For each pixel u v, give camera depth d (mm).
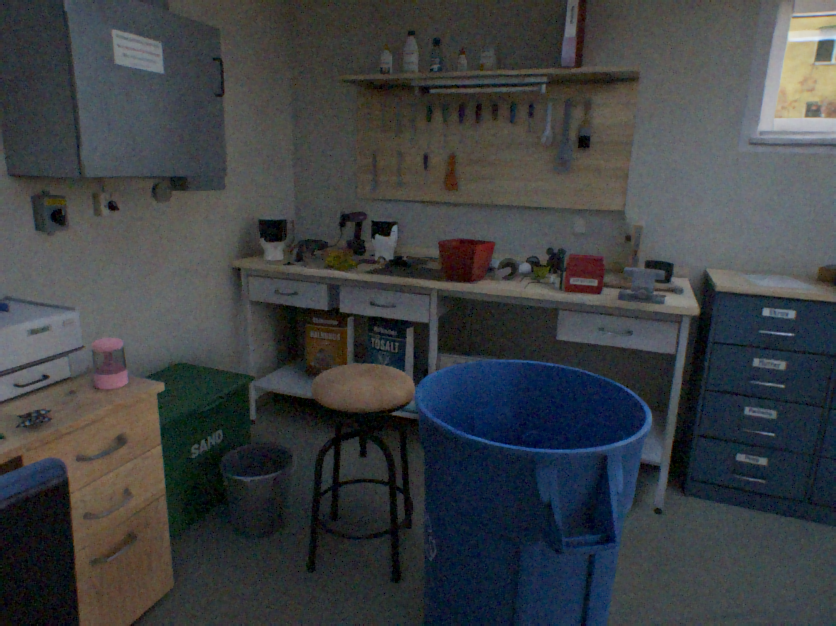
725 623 1810
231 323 3002
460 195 3013
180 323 2659
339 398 1811
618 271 2822
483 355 2900
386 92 3039
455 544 1440
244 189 2979
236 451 2278
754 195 2555
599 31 2638
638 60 2606
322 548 2111
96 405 1519
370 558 2064
